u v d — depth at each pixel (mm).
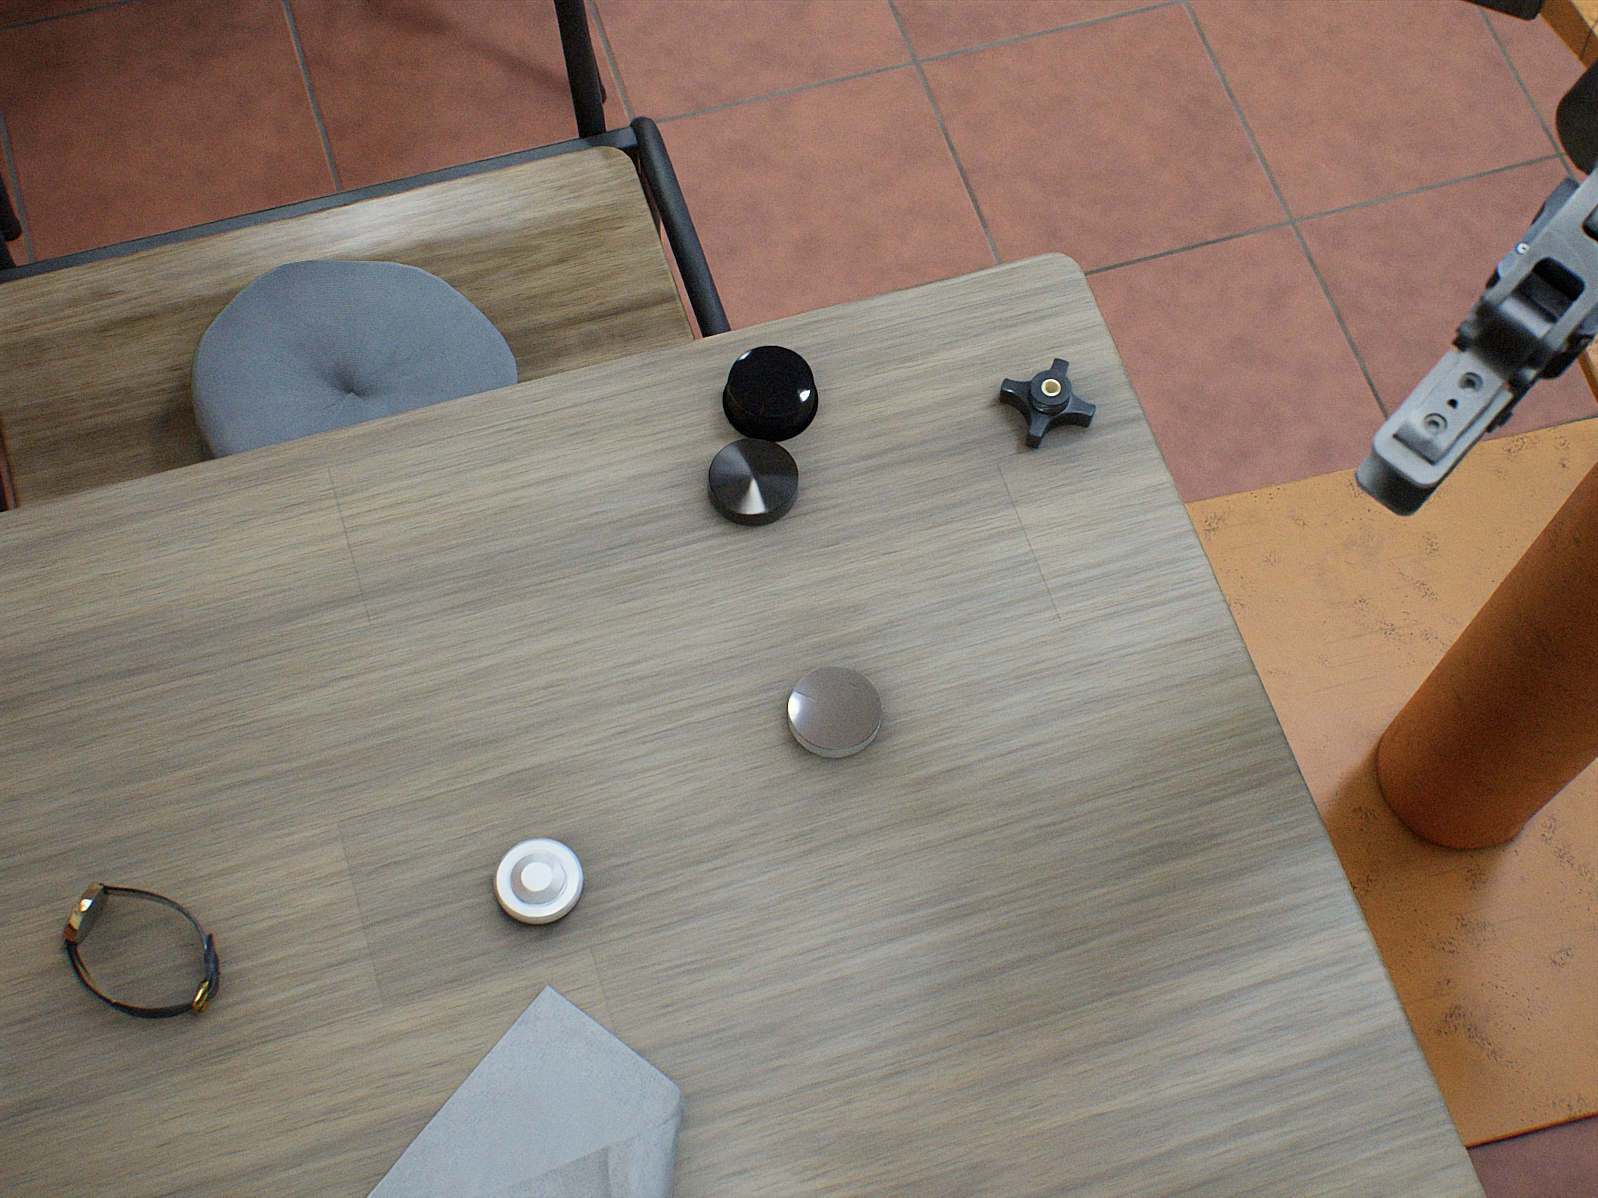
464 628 1071
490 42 2110
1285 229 2066
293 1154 965
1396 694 1865
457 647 1066
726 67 2111
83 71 2073
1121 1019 1008
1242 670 1082
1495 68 2156
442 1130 971
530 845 1008
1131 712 1070
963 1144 981
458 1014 994
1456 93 2141
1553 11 746
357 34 2106
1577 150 744
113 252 1488
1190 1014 1010
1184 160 2093
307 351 1374
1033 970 1015
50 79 2068
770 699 1063
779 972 1009
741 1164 973
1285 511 1931
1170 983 1016
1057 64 2132
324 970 999
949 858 1035
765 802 1042
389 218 1496
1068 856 1038
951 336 1151
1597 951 1781
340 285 1386
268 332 1377
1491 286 701
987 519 1109
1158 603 1094
